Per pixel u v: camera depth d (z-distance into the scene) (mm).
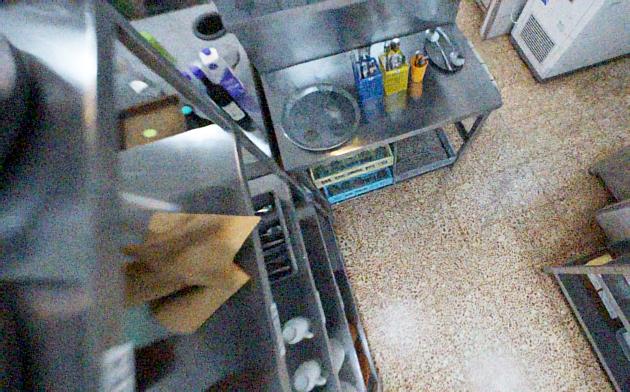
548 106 2204
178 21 1323
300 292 846
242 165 637
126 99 1170
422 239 1840
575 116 2172
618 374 1445
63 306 225
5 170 266
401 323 1668
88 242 243
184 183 603
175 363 488
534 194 1951
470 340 1638
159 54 451
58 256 238
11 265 236
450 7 1243
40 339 217
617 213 1713
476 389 1555
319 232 1271
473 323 1669
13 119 258
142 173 611
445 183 1977
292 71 1223
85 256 238
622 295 1258
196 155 627
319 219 1410
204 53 983
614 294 1259
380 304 1704
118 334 238
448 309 1695
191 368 485
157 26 1312
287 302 837
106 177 279
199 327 507
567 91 2254
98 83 310
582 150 2071
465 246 1826
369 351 1465
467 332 1653
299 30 1092
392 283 1746
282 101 1169
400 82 1139
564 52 1926
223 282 485
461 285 1743
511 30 2446
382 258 1798
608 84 2279
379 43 1280
